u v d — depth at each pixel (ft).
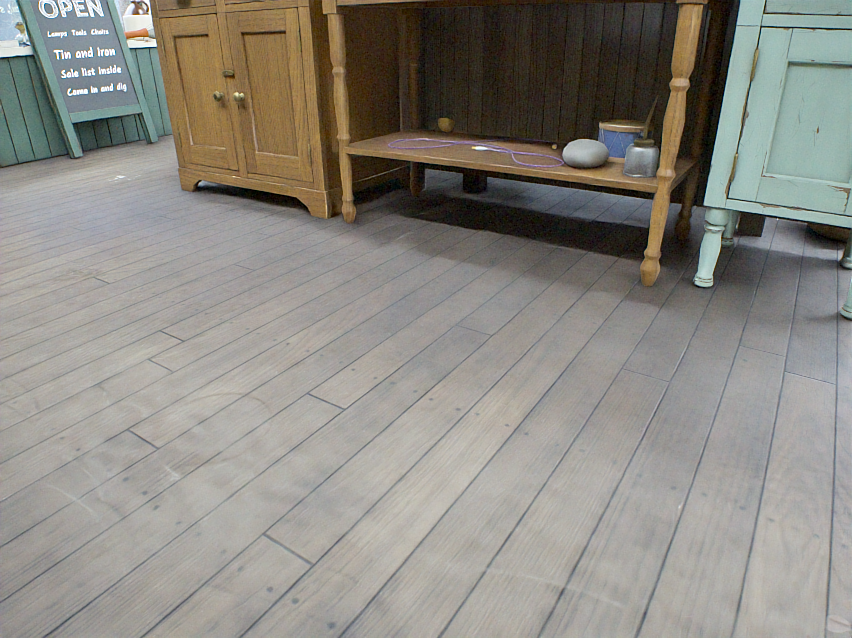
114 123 10.595
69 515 2.373
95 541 2.249
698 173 5.026
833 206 3.635
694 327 3.810
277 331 3.849
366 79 6.145
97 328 3.925
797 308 4.044
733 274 4.619
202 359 3.532
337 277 4.671
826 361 3.389
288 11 5.352
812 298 4.191
